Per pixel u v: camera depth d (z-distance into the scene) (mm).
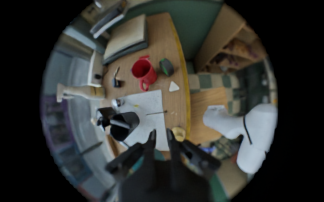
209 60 541
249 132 73
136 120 274
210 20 217
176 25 359
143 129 308
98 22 83
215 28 248
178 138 219
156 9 207
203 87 1015
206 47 502
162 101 280
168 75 243
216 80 943
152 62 278
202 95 378
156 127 293
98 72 321
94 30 104
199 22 277
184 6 163
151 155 55
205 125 383
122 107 326
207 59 569
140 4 151
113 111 329
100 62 321
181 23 330
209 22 241
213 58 522
